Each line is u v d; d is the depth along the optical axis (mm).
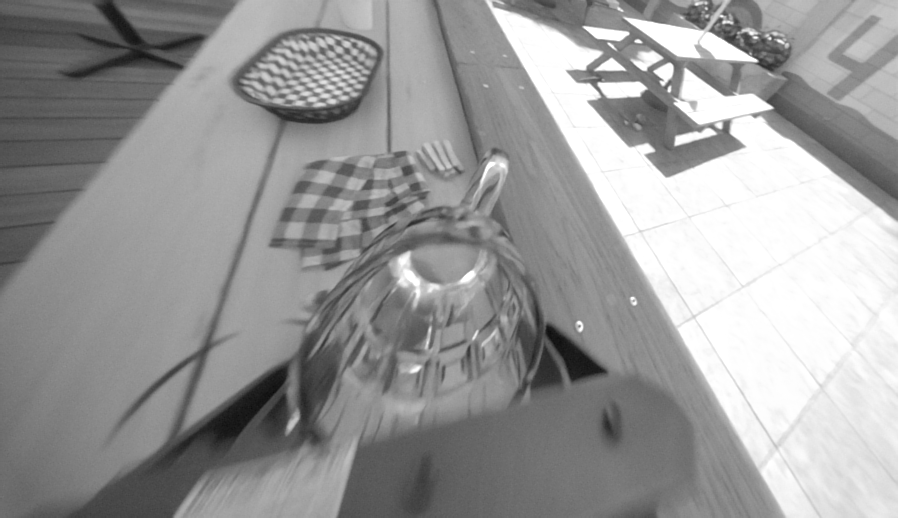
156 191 270
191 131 322
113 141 1117
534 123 467
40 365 182
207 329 217
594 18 5003
